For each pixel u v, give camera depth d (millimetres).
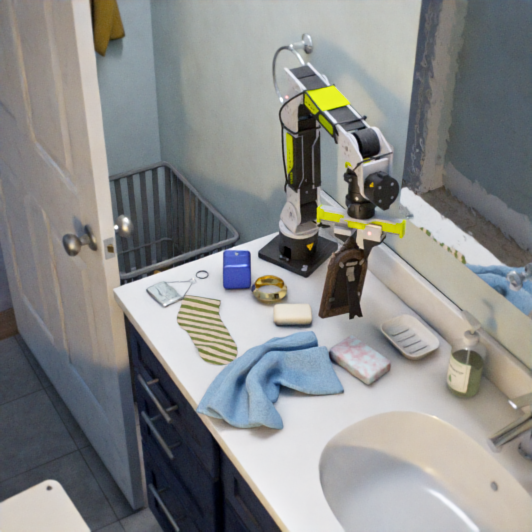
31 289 2948
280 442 1815
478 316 1950
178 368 1973
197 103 2866
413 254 2090
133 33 2975
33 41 2115
